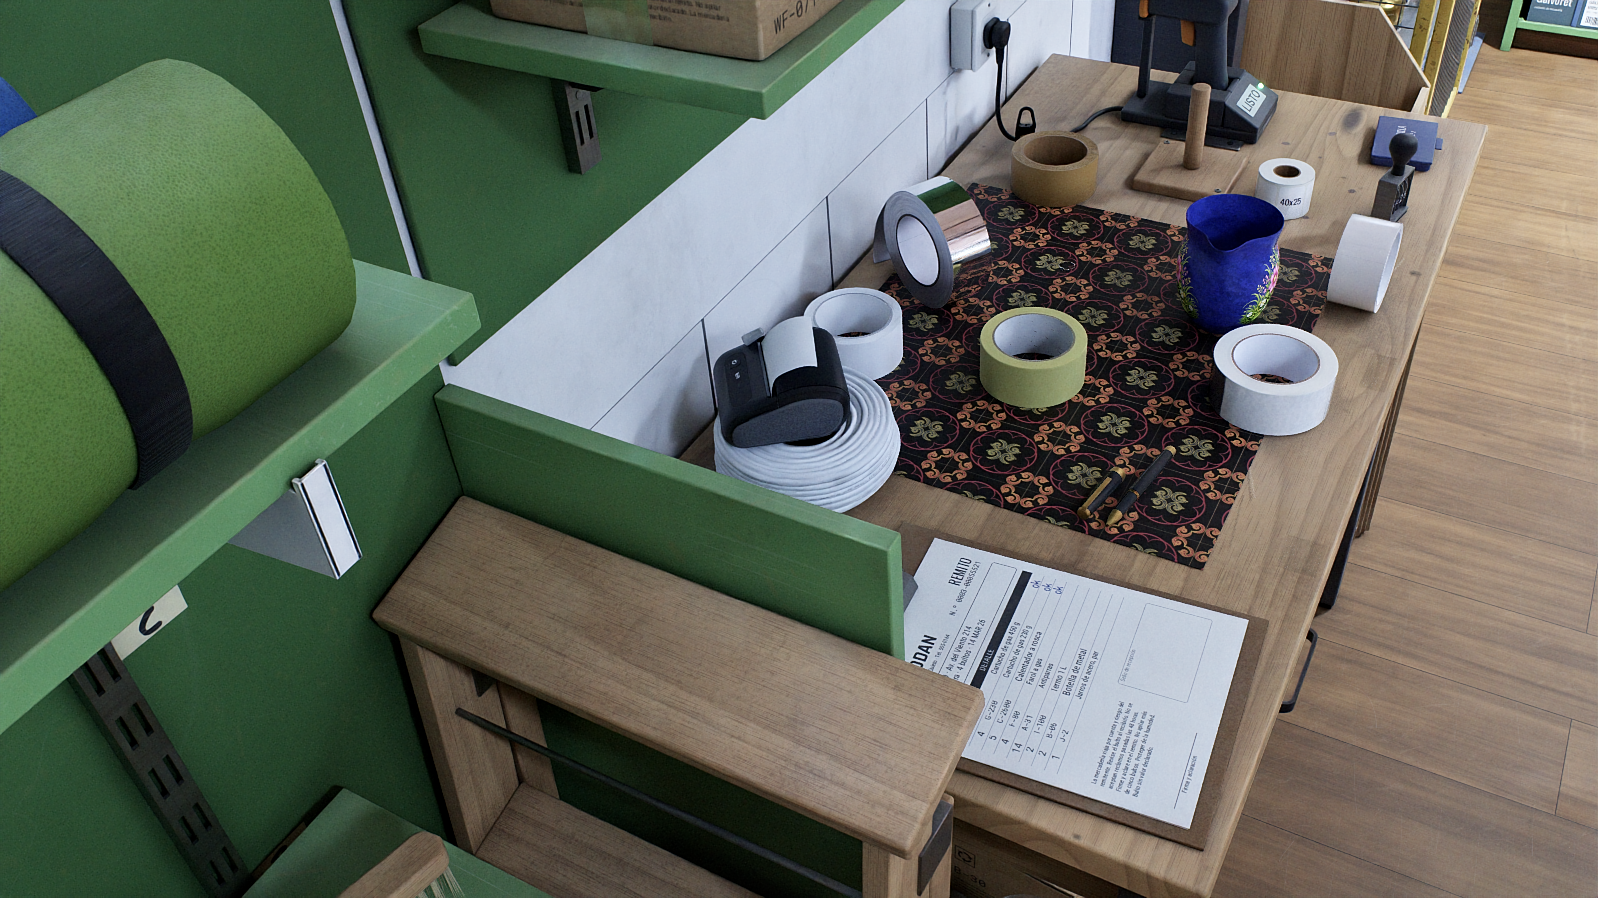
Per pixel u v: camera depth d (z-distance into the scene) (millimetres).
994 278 1497
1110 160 1680
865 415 1238
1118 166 1668
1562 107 3452
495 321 1018
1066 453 1267
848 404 1197
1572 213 3073
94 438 413
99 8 673
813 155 1412
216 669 862
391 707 1029
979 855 1566
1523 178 3202
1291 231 1531
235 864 906
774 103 757
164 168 432
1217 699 1032
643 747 1137
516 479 983
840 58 1405
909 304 1470
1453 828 1898
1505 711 2043
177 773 854
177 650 830
